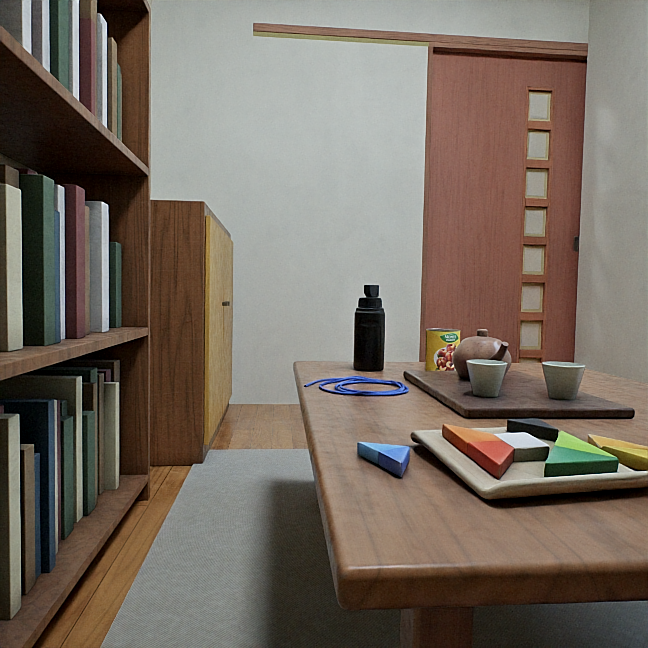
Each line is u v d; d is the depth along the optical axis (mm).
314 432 660
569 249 2686
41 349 782
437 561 343
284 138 2491
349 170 2524
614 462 490
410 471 519
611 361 2371
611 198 2387
